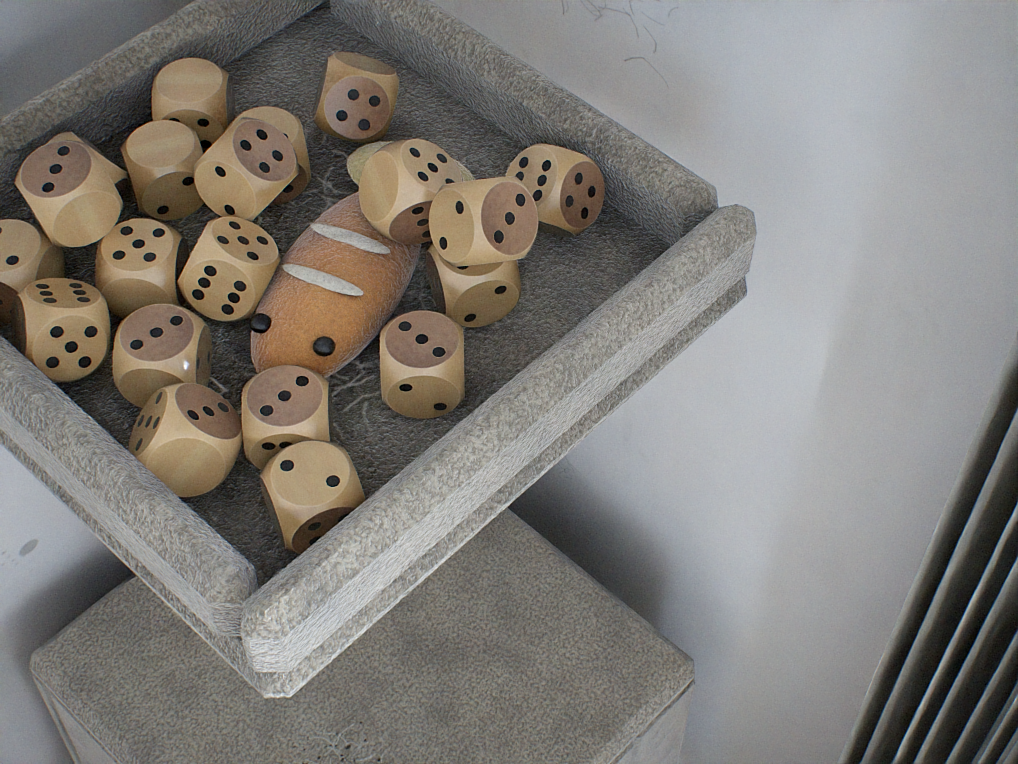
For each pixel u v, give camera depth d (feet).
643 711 3.826
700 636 4.326
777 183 3.001
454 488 2.398
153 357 2.537
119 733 3.765
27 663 4.178
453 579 4.026
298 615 2.262
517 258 2.576
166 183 2.808
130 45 2.925
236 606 2.289
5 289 2.657
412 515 2.360
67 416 2.429
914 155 2.708
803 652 3.978
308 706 3.814
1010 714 2.808
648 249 2.867
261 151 2.683
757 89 2.888
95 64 2.894
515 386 2.482
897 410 3.147
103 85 2.894
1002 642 2.891
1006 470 2.485
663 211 2.786
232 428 2.477
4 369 2.481
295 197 2.905
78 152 2.633
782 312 3.224
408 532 2.359
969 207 2.688
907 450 3.199
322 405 2.489
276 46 3.172
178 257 2.695
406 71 3.134
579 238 2.880
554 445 2.625
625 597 4.514
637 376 2.716
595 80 3.211
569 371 2.512
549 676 3.870
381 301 2.662
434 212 2.593
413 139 2.678
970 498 2.634
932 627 2.870
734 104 2.956
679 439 3.799
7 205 2.907
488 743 3.764
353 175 2.878
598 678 3.869
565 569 4.048
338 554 2.297
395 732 3.777
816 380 3.277
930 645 2.960
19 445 2.548
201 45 3.009
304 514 2.377
